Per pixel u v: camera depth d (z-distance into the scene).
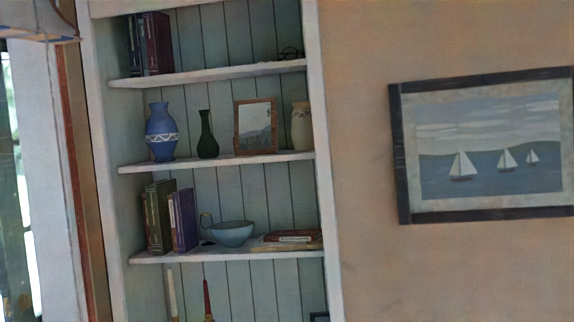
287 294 2.303
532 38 1.684
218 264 2.352
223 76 2.118
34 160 1.946
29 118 1.935
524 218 1.714
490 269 1.771
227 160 2.030
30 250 3.838
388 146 1.800
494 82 1.678
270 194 2.278
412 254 1.816
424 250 1.807
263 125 2.086
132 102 2.262
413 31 1.752
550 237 1.726
